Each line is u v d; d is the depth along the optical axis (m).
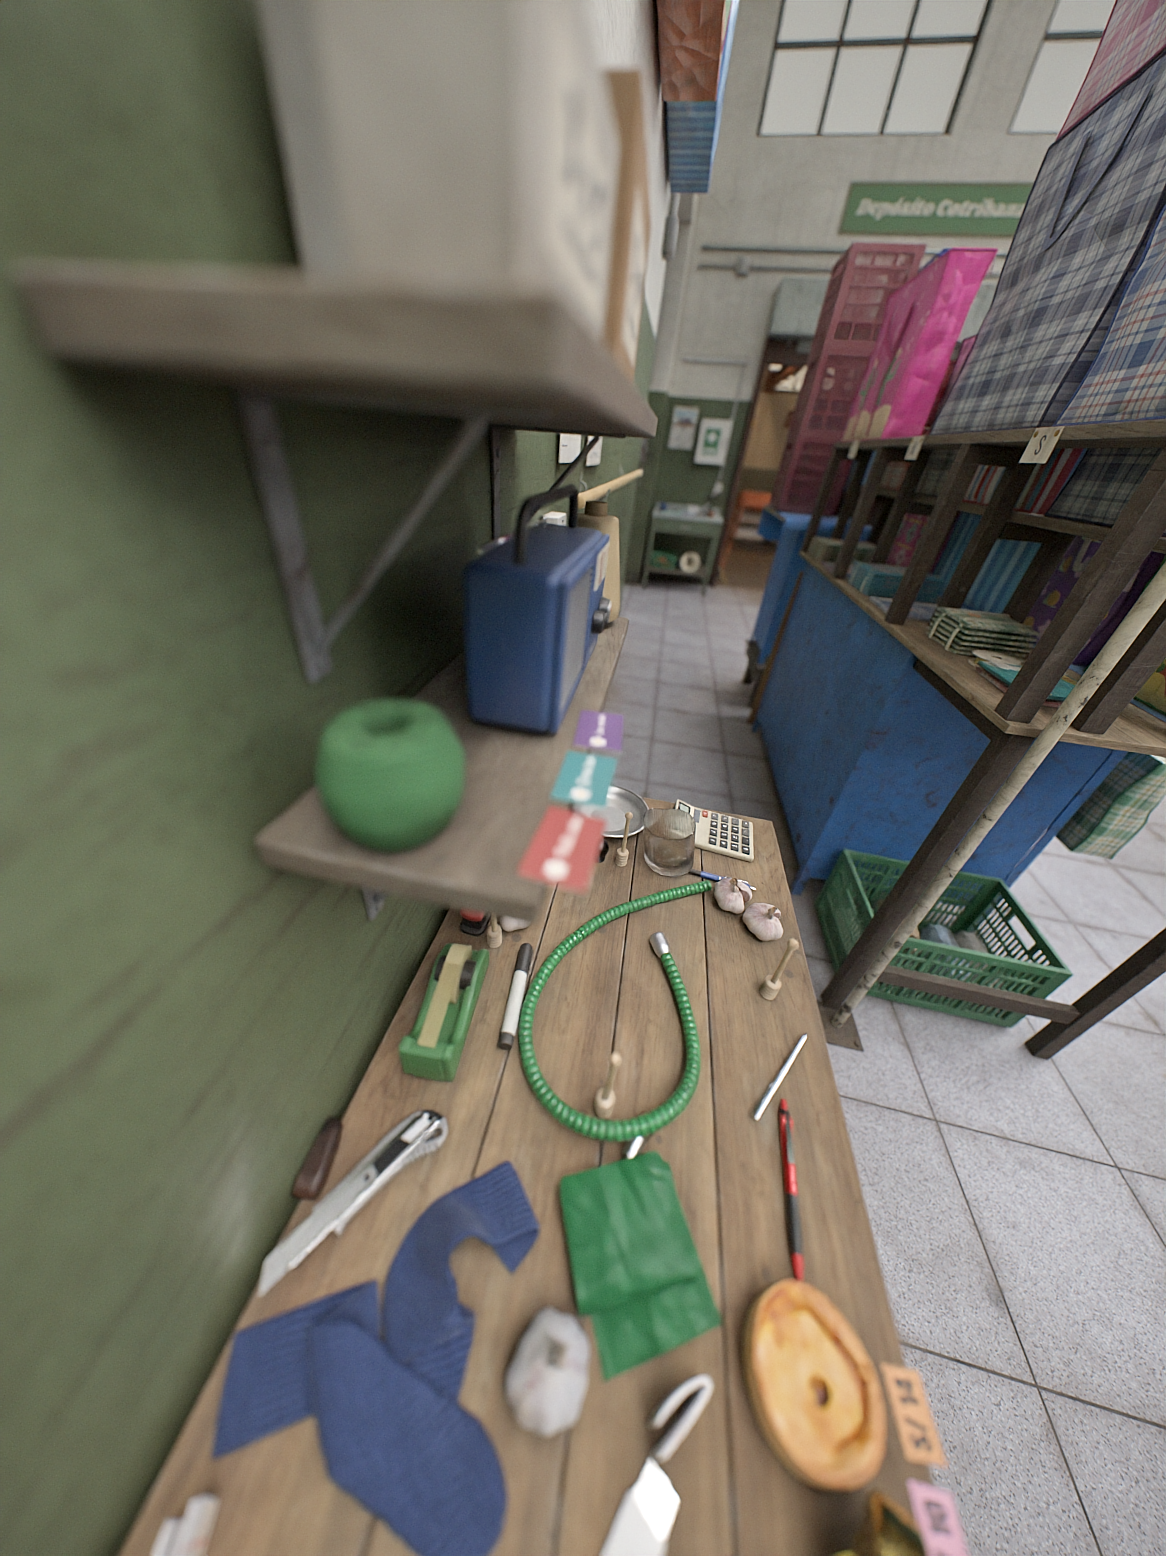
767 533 2.980
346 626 0.371
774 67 3.719
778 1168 0.471
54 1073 0.217
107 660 0.210
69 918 0.213
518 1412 0.323
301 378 0.178
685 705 2.968
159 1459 0.324
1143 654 0.749
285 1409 0.334
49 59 0.162
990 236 3.870
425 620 0.497
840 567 1.779
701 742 2.600
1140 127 0.797
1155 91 0.782
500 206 0.147
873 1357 0.375
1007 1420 0.796
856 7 3.503
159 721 0.238
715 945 0.680
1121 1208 1.041
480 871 0.300
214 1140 0.324
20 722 0.184
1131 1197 1.059
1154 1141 1.153
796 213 4.031
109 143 0.181
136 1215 0.273
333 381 0.179
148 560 0.220
